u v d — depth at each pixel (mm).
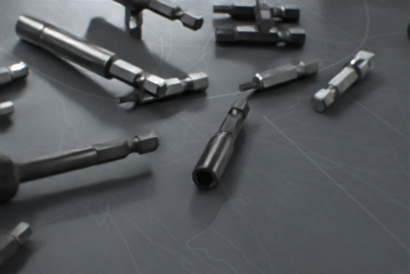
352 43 480
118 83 434
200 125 416
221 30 465
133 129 409
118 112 417
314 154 409
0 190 359
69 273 342
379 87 453
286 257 360
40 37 441
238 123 408
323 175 399
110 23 471
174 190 382
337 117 431
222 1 498
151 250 355
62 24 466
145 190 380
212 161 382
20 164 367
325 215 380
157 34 468
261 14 466
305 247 365
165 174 389
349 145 416
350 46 478
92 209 369
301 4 504
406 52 479
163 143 404
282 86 445
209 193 383
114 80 435
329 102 431
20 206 366
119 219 366
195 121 418
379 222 380
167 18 460
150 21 476
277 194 386
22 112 410
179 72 445
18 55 442
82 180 381
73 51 431
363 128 426
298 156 407
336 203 386
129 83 420
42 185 376
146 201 375
